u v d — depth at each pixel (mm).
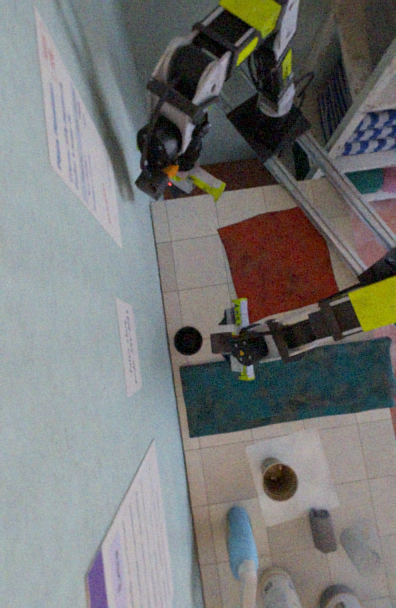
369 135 1205
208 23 422
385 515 836
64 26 324
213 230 916
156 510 412
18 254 172
